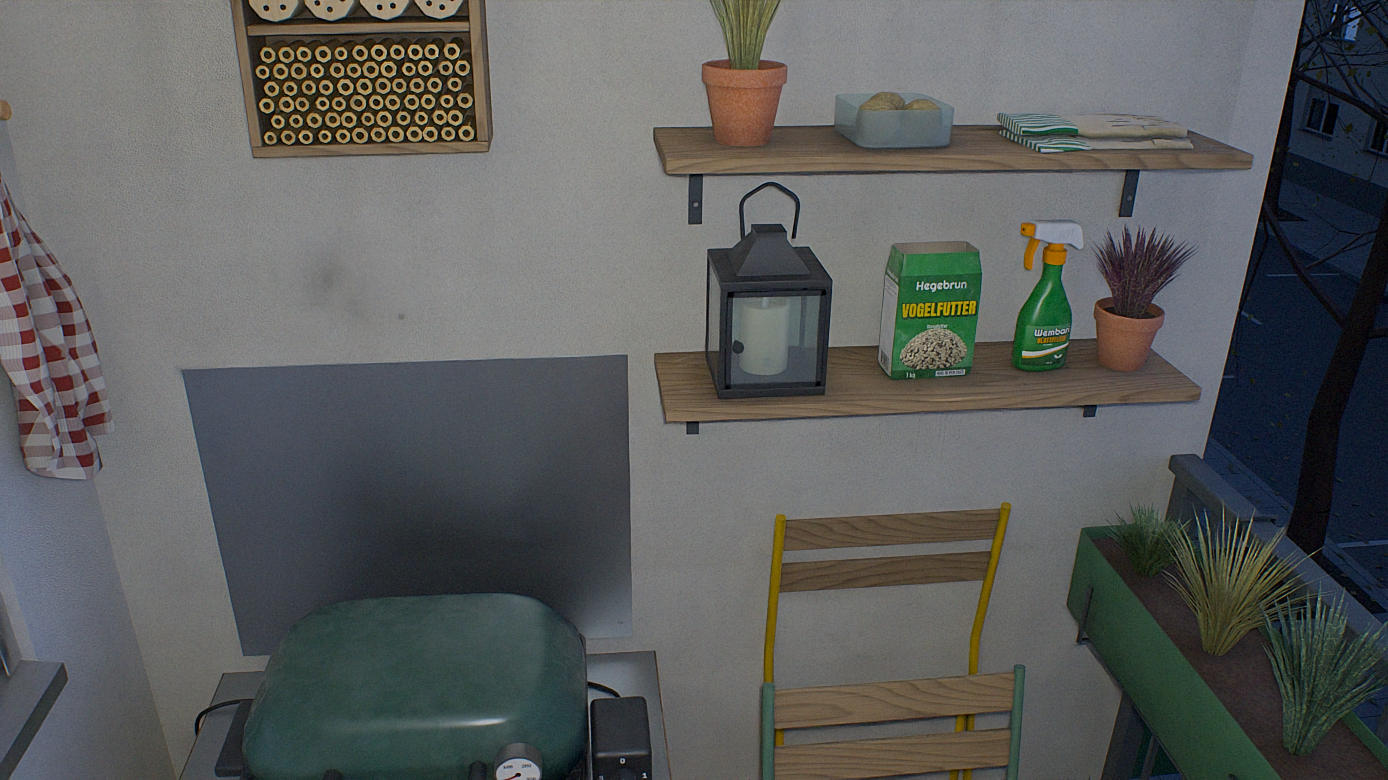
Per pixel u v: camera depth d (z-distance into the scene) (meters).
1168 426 1.767
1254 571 1.412
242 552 1.677
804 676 1.910
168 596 1.702
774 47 1.439
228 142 1.414
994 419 1.725
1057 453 1.766
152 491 1.620
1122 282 1.516
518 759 1.297
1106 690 2.008
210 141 1.411
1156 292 1.510
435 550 1.713
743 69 1.338
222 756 1.417
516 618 1.497
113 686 1.631
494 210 1.493
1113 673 1.578
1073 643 1.948
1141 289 1.503
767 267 1.420
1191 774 1.365
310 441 1.608
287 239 1.479
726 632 1.849
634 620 1.818
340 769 1.299
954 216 1.570
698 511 1.738
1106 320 1.535
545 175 1.480
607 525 1.727
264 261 1.488
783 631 1.862
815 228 1.555
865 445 1.719
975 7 1.444
